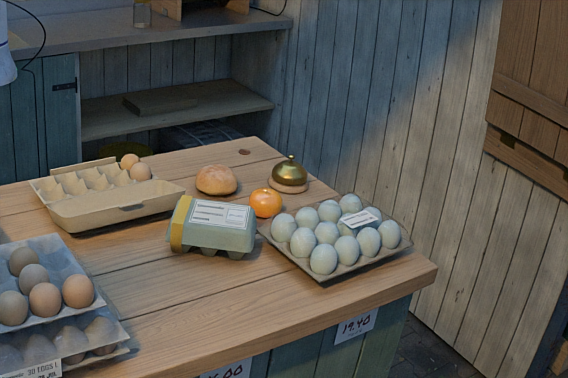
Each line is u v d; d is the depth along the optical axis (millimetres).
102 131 2609
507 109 1689
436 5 1941
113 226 1295
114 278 1147
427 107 2089
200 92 2992
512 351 1877
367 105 2376
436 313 2212
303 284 1126
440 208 2121
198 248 1230
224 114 2790
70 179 1412
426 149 2134
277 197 1301
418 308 2299
